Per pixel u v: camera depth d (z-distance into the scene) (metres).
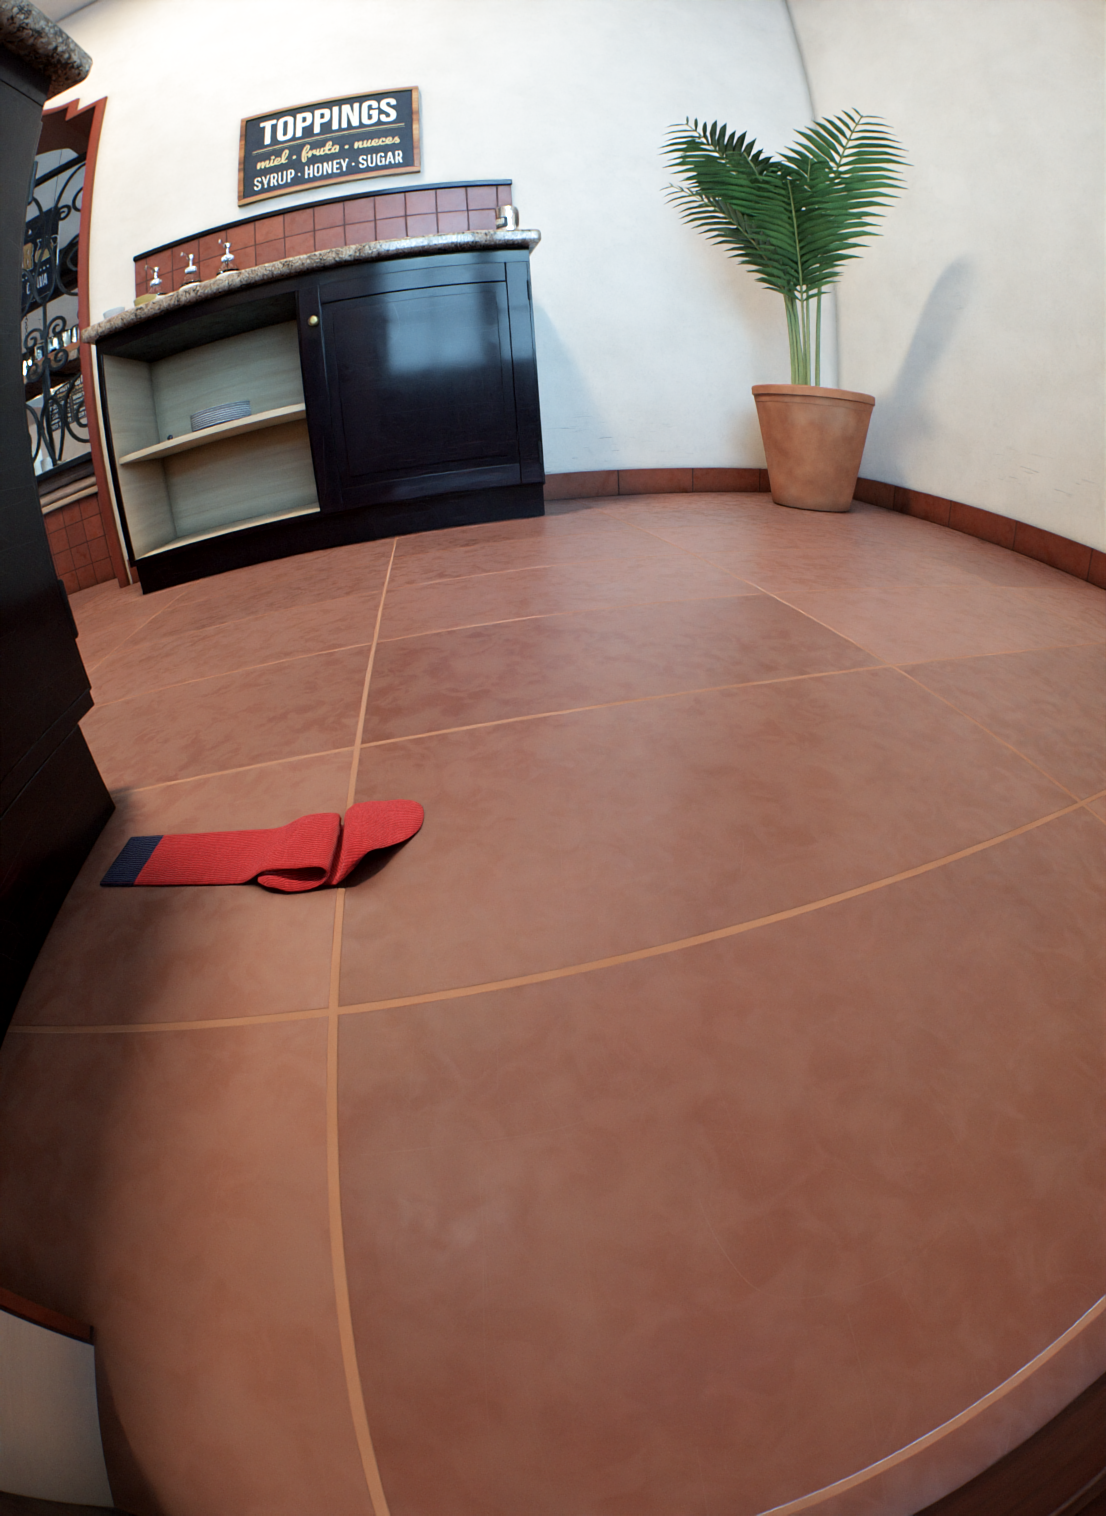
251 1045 0.281
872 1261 0.167
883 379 1.715
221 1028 0.289
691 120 1.248
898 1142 0.214
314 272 1.130
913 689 0.605
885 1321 0.141
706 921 0.352
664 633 0.770
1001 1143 0.196
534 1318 0.166
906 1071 0.245
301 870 0.400
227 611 1.106
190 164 0.963
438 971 0.330
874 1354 0.129
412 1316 0.164
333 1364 0.139
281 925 0.363
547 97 1.134
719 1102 0.250
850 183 0.976
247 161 1.035
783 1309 0.158
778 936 0.335
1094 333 0.808
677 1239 0.193
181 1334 0.133
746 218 1.189
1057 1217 0.151
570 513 1.720
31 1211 0.159
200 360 1.427
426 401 1.407
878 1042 0.264
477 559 1.229
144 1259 0.161
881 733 0.526
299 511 1.614
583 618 0.837
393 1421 0.120
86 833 0.430
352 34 0.766
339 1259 0.184
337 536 1.599
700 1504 0.083
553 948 0.342
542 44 0.958
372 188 1.254
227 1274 0.167
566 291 1.627
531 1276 0.183
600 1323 0.163
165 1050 0.271
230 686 0.733
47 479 1.696
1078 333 0.860
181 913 0.370
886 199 1.223
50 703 0.392
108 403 1.147
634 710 0.588
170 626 1.082
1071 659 0.686
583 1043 0.286
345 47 0.806
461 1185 0.220
